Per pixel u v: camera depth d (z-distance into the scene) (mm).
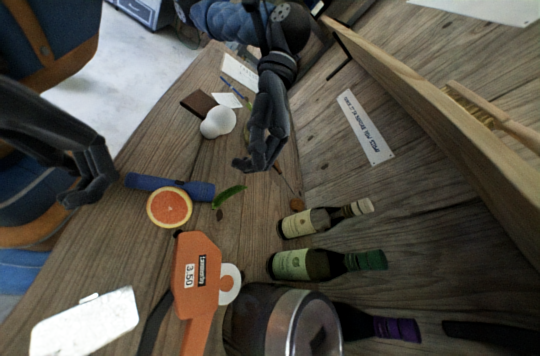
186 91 468
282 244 433
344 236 454
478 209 257
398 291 308
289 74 212
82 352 139
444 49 398
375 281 350
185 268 235
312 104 851
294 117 955
